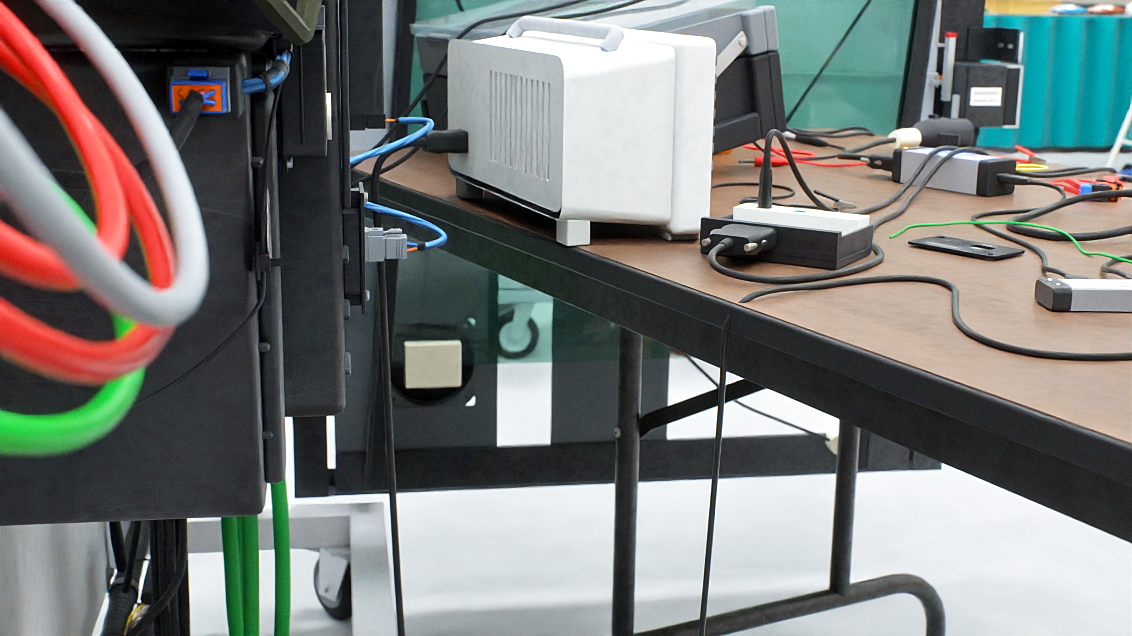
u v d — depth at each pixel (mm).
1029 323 911
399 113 1988
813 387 936
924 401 798
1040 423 725
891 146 1713
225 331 834
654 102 1124
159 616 1530
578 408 2194
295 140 895
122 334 476
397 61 1972
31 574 1286
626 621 1587
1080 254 1139
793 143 1836
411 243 1098
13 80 773
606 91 1112
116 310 338
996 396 755
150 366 835
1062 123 7926
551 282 1240
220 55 790
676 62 1122
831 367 866
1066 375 795
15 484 848
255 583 1496
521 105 1191
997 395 755
